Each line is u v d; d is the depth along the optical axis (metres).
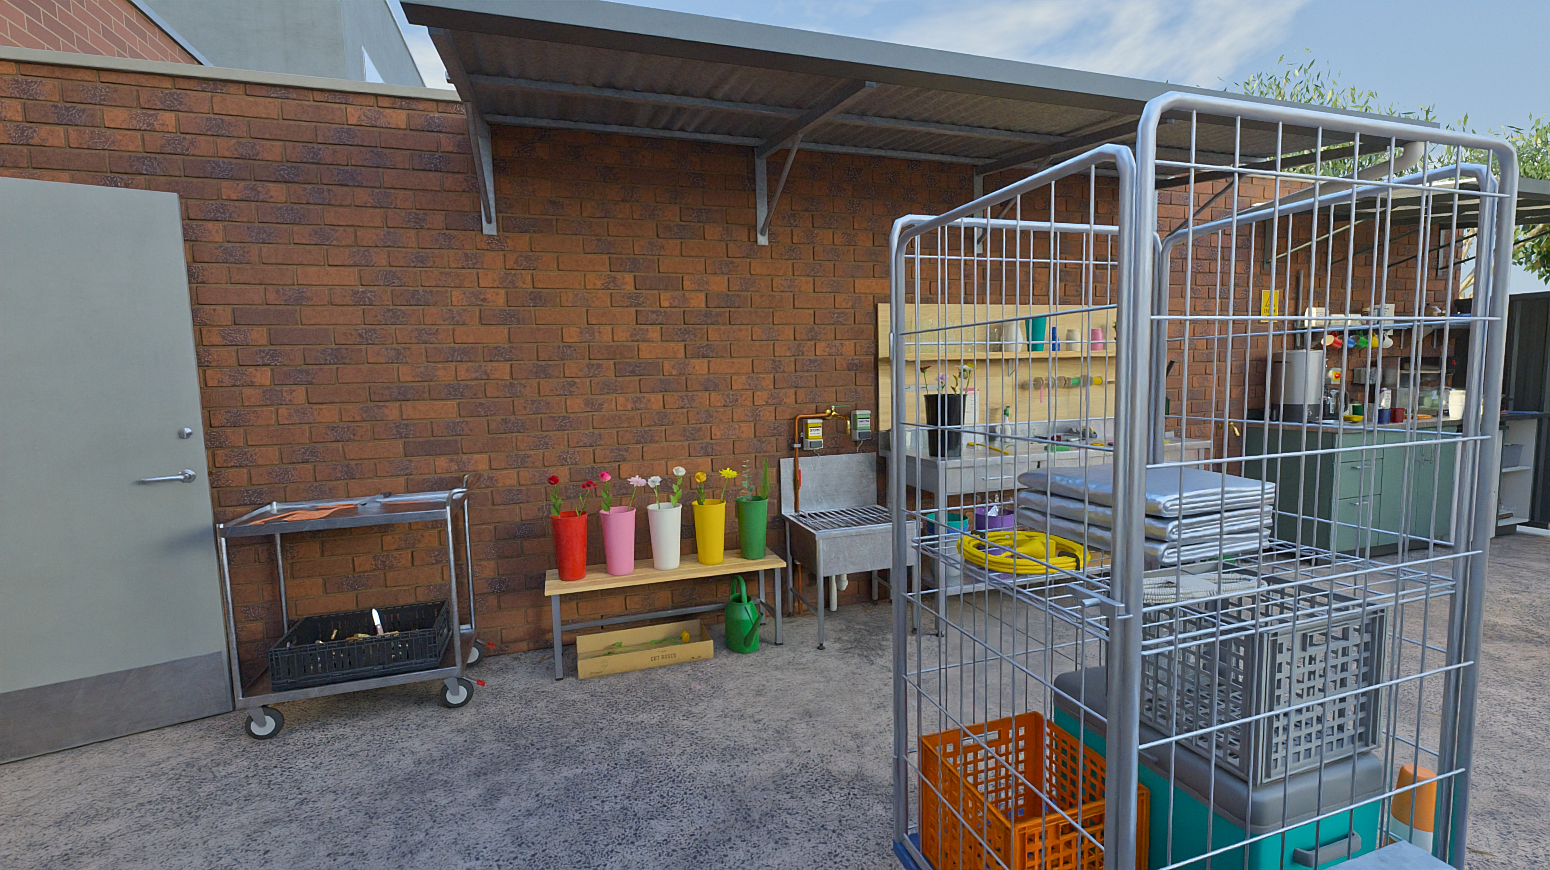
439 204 2.973
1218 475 1.443
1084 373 4.149
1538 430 4.858
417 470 3.034
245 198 2.747
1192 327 4.426
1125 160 0.870
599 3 1.792
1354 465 4.174
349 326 2.908
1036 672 2.893
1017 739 1.639
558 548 2.984
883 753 2.311
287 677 2.532
